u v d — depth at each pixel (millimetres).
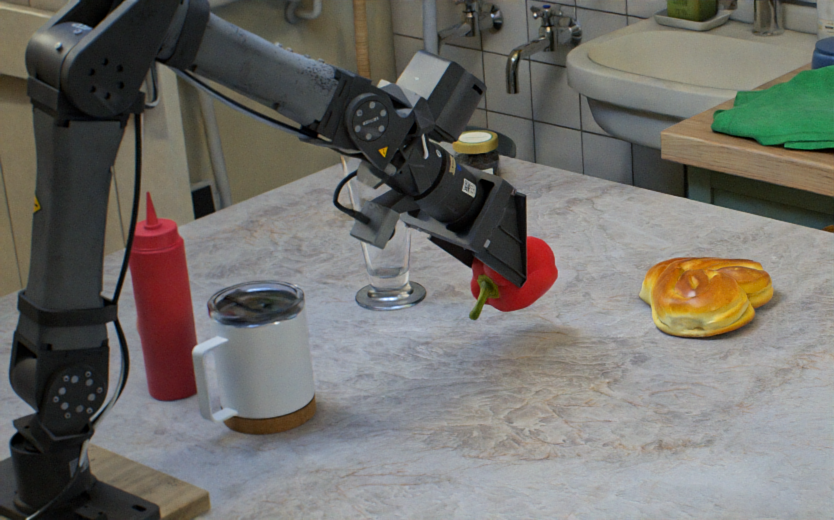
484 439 1768
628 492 1669
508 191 1810
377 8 3551
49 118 1523
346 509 1655
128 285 2128
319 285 2113
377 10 3553
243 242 2238
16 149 2757
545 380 1879
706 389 1851
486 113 3519
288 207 2341
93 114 1513
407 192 1764
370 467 1724
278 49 1627
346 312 2043
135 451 1764
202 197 3154
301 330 1780
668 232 2232
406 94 1726
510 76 3218
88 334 1577
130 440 1784
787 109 2460
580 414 1809
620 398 1838
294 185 2413
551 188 2379
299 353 1782
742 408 1812
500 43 3437
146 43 1524
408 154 1733
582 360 1918
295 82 1639
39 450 1596
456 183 1787
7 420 1829
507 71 3218
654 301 1986
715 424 1783
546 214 2296
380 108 1689
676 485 1679
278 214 2320
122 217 2663
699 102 2757
